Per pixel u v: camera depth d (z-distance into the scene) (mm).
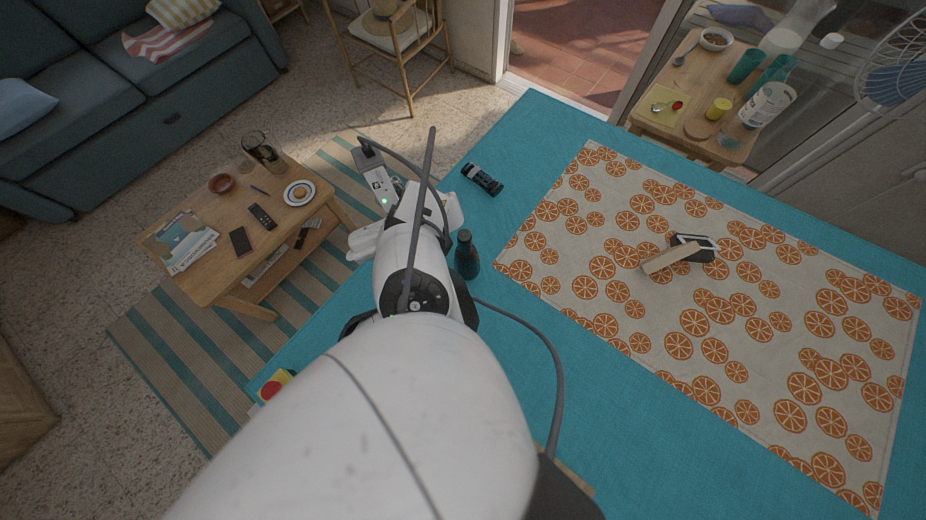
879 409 636
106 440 1383
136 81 1723
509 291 766
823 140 1352
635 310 735
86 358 1533
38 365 1528
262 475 50
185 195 1920
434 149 2003
